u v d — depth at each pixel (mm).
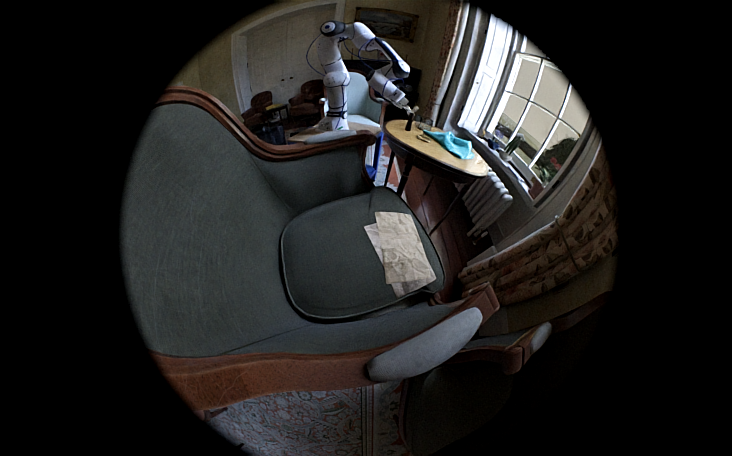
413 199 1193
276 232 433
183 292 63
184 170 87
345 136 388
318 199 521
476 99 730
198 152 112
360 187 598
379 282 383
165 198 54
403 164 1486
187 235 98
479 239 970
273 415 239
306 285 361
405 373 110
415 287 392
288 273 385
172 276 54
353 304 356
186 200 100
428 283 401
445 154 514
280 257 442
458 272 877
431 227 1054
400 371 111
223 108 125
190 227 107
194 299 77
